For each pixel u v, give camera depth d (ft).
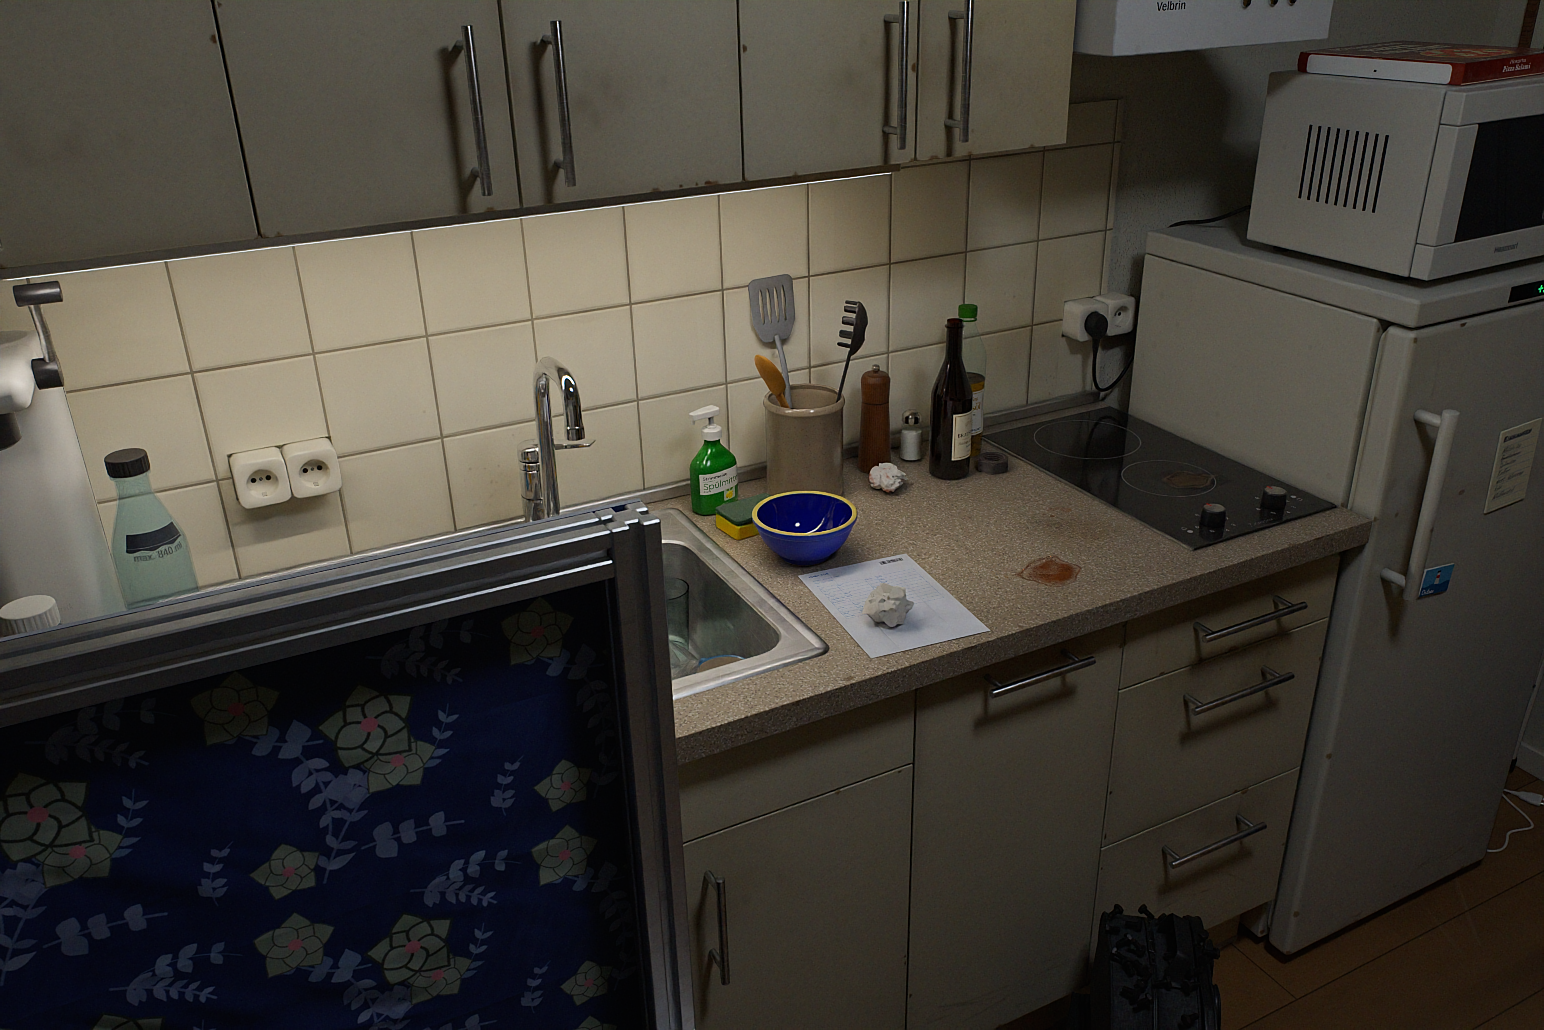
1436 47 6.178
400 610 2.869
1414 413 5.940
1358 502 6.189
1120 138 7.042
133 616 2.705
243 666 2.745
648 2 4.482
